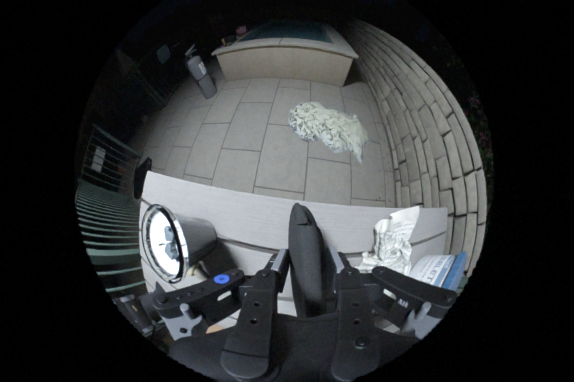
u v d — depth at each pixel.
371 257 0.145
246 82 1.349
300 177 0.993
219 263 0.152
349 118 1.091
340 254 0.083
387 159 1.023
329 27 1.295
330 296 0.134
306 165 1.020
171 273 0.075
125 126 1.564
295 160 1.032
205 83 1.077
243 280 0.055
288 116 1.157
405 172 0.806
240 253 0.158
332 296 0.133
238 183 0.989
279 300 0.136
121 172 1.002
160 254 0.080
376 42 0.784
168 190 0.185
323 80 1.277
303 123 1.072
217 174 1.014
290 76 1.306
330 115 1.087
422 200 0.583
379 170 0.991
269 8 1.401
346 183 0.971
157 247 0.082
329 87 1.296
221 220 0.171
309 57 1.000
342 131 1.046
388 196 0.924
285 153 1.051
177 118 1.254
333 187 0.965
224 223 0.170
